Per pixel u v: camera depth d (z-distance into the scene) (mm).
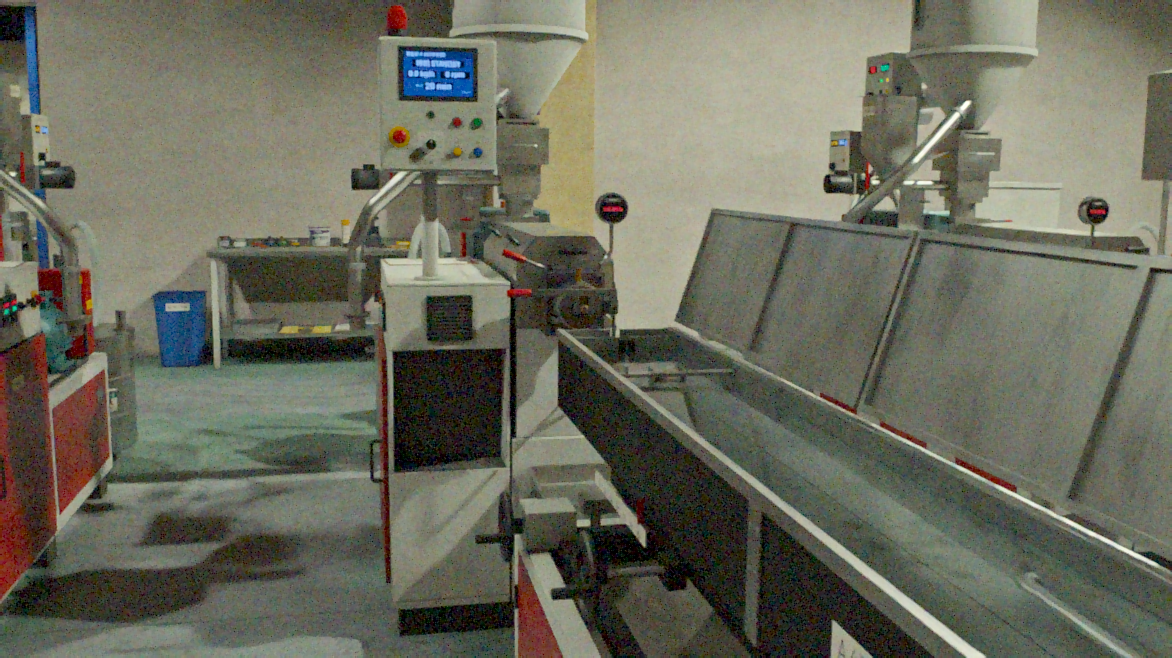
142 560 3872
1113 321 1195
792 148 8897
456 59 3032
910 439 4445
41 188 3729
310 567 3830
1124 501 1102
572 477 3172
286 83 7976
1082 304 1252
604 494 2057
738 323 2250
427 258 3165
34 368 3556
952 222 4533
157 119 7819
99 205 7816
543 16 3793
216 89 7876
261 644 3201
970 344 1442
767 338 2086
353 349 8360
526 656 2026
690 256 8841
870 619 1003
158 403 6464
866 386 1652
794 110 8854
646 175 8664
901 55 4660
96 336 4896
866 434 1583
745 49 8692
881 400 1617
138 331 7999
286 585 3661
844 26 8844
